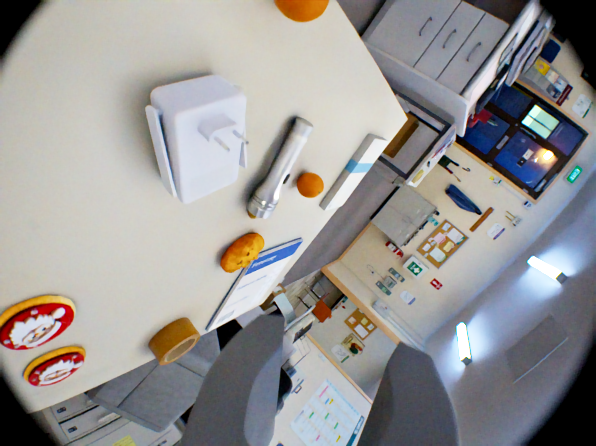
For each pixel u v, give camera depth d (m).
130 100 0.226
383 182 4.680
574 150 4.481
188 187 0.283
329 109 0.460
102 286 0.357
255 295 0.871
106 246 0.317
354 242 6.676
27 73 0.157
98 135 0.226
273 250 0.712
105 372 0.529
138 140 0.258
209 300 0.662
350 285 6.157
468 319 4.861
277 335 0.126
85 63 0.182
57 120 0.193
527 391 2.139
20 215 0.216
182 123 0.223
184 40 0.223
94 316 0.386
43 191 0.220
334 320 7.042
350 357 6.874
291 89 0.361
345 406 3.369
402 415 0.087
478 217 5.399
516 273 4.530
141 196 0.306
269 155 0.429
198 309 0.652
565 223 4.113
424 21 1.378
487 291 5.126
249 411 0.094
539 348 2.473
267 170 0.454
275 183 0.435
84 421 1.330
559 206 4.673
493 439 2.000
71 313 0.327
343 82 0.433
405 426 0.083
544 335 2.561
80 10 0.156
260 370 0.102
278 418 2.771
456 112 1.546
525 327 3.026
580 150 4.407
